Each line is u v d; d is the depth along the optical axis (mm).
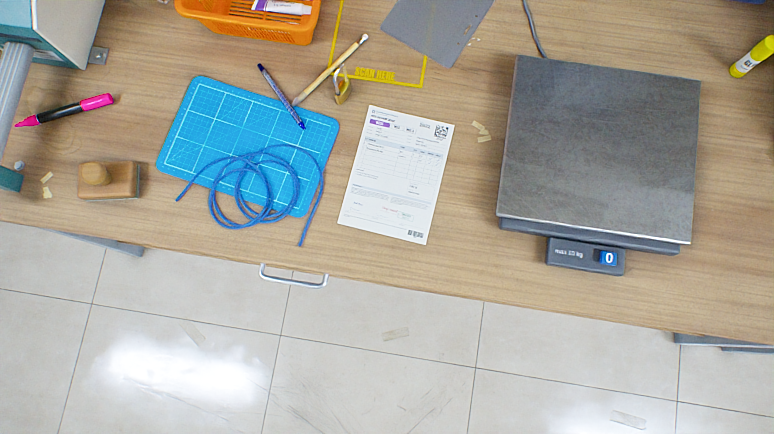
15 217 943
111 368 1733
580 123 911
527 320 1742
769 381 1695
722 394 1690
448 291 909
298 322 1751
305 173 946
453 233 926
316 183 943
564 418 1684
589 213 882
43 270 1796
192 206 942
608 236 887
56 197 949
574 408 1689
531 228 891
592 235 887
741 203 928
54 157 963
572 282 907
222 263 1791
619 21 996
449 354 1725
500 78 978
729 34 988
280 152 954
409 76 981
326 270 918
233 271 1786
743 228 920
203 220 937
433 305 1755
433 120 963
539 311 1746
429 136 957
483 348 1727
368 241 926
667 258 913
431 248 922
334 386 1712
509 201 888
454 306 1753
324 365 1725
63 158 962
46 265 1799
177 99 980
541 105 918
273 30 938
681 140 903
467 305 1753
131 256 1800
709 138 951
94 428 1699
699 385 1696
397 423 1688
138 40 1003
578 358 1717
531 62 934
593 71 929
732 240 917
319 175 945
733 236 918
